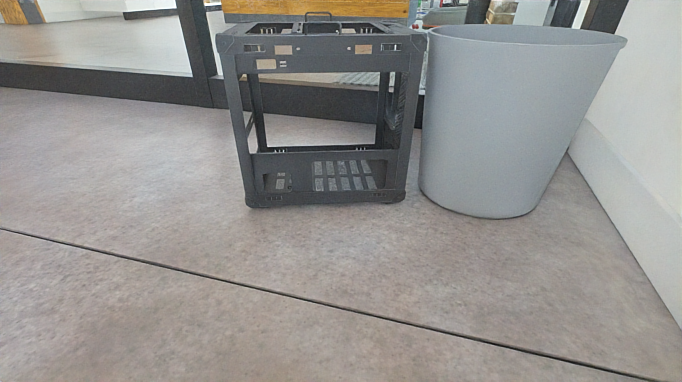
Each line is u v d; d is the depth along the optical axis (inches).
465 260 18.99
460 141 20.01
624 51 25.33
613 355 14.14
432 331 15.09
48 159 29.74
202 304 16.31
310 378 13.26
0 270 18.20
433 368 13.63
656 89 20.74
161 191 25.21
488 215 22.08
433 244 20.16
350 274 18.04
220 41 16.69
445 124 20.32
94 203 23.80
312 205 23.68
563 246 20.05
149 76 42.20
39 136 34.23
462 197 21.95
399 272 18.18
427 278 17.82
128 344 14.49
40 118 38.81
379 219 22.29
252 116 25.40
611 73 26.70
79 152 31.01
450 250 19.71
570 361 14.06
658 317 15.77
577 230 21.37
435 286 17.34
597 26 27.34
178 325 15.30
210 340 14.66
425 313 15.91
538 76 16.42
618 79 25.46
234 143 32.90
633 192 20.36
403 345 14.49
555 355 14.17
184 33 37.55
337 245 20.05
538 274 18.09
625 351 14.29
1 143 32.69
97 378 13.23
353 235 20.86
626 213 20.67
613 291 17.10
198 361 13.84
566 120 18.17
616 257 19.25
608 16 26.81
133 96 44.65
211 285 17.35
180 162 29.34
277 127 36.64
